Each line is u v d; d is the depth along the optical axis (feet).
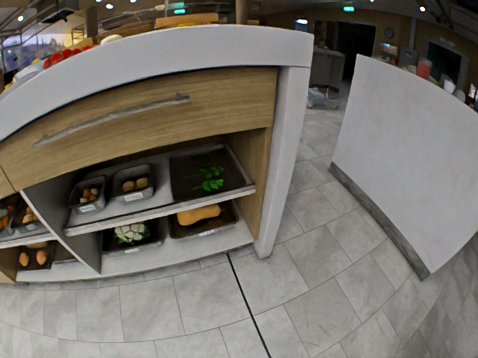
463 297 1.304
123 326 1.942
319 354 1.692
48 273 1.899
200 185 2.253
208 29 0.841
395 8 6.394
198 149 2.775
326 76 11.657
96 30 8.678
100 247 2.274
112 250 2.265
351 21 12.080
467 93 4.627
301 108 1.391
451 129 1.429
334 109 8.631
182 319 2.174
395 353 1.303
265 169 1.913
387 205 3.026
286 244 3.149
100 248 2.262
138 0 9.825
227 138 2.927
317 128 6.682
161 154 2.801
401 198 2.668
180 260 2.468
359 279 2.493
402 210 2.664
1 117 0.506
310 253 2.983
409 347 1.261
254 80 1.230
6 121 0.550
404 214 2.621
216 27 0.845
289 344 1.879
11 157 0.753
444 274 1.990
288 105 1.338
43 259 1.968
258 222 2.487
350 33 19.031
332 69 11.299
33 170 0.929
